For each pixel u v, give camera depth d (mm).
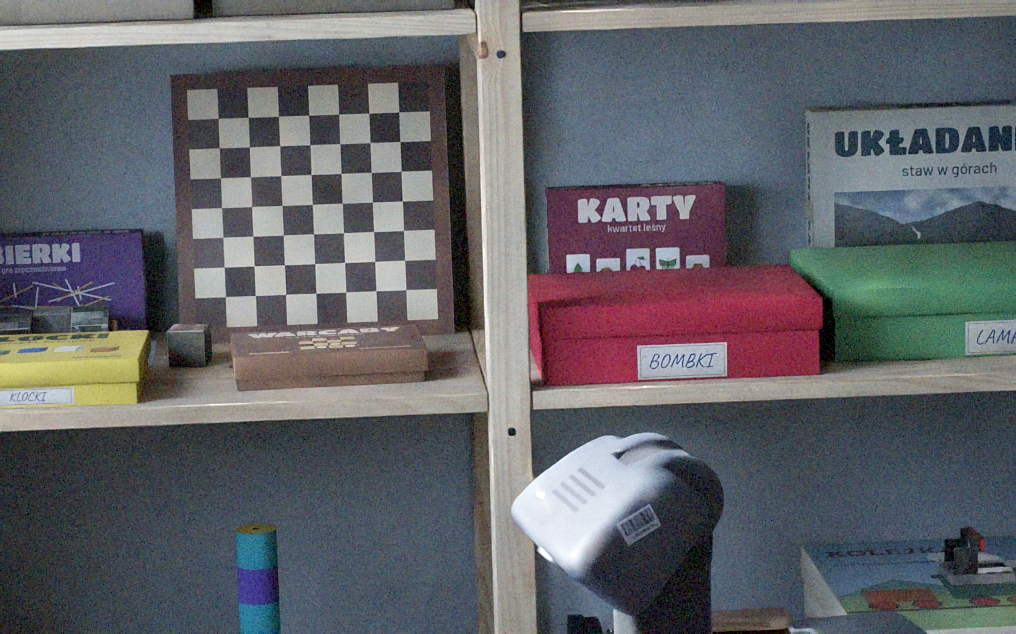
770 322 2962
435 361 3107
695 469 2068
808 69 3338
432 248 3253
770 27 3327
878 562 3311
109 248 3267
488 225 2904
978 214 3311
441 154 3254
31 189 3309
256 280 3243
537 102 3326
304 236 3245
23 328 3119
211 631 3417
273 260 3244
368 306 3249
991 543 3379
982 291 3031
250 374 2975
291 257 3245
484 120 2884
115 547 3391
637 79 3328
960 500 3444
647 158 3346
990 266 3138
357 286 3249
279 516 3397
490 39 2870
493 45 2871
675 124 3341
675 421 3405
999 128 3295
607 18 2875
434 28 2866
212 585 3407
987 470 3439
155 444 3372
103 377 2924
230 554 3401
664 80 3331
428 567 3419
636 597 2023
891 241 3311
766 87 3339
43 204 3313
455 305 3364
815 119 3280
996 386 2968
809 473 3427
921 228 3310
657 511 2023
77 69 3287
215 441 3376
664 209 3303
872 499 3437
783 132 3350
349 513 3401
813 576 3313
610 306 2949
